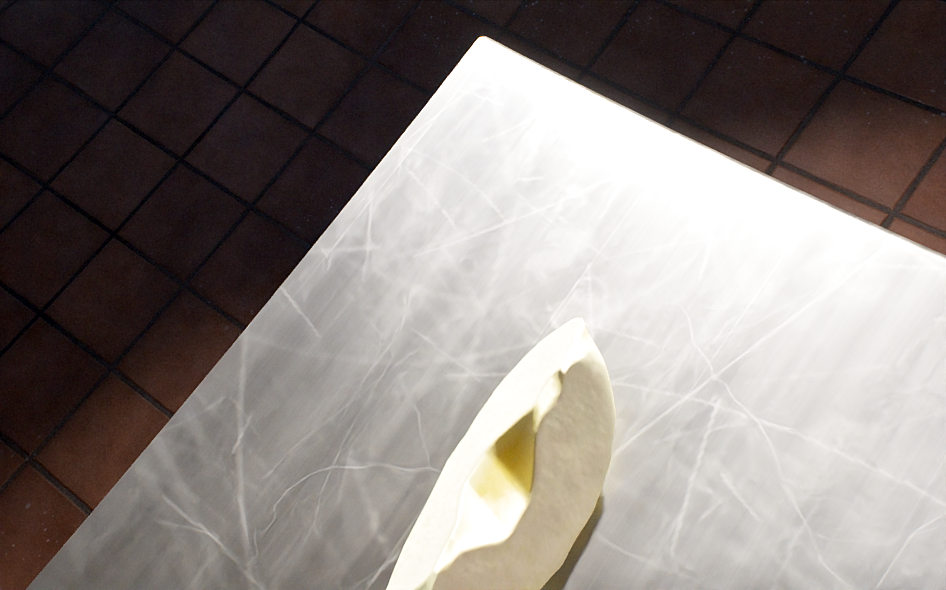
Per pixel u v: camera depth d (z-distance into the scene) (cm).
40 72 145.4
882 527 16.7
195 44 142.4
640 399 18.3
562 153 20.8
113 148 137.4
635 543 17.3
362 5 139.5
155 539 19.1
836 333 18.1
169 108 138.5
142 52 143.6
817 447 17.3
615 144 20.6
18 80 145.5
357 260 20.7
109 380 122.4
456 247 20.4
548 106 21.4
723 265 19.0
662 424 18.0
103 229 132.1
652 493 17.5
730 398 18.0
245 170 131.7
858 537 16.7
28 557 114.9
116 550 19.1
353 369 19.7
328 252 20.9
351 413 19.3
